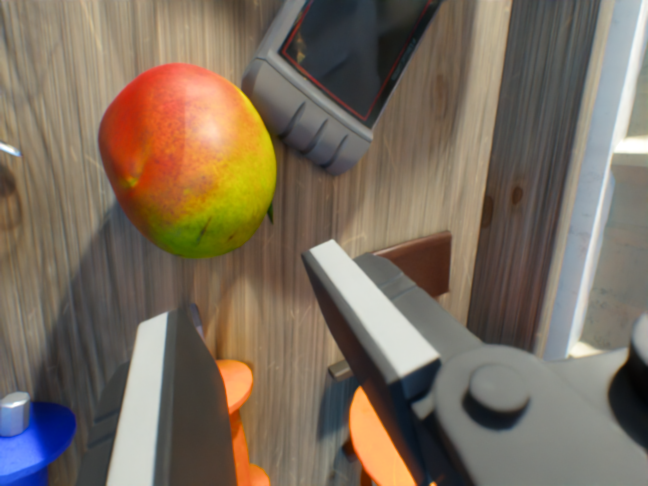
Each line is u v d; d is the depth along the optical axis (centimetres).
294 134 29.6
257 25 29.7
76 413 30.0
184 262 31.3
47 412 27.3
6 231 25.3
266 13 29.8
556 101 37.6
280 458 40.9
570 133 36.6
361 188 37.7
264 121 28.8
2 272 25.7
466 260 47.6
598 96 37.4
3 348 26.7
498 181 44.3
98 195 27.3
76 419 30.1
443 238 42.5
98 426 5.0
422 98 38.7
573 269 40.7
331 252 6.5
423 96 38.7
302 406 40.6
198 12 27.6
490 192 45.4
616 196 38.4
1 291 25.9
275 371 38.0
